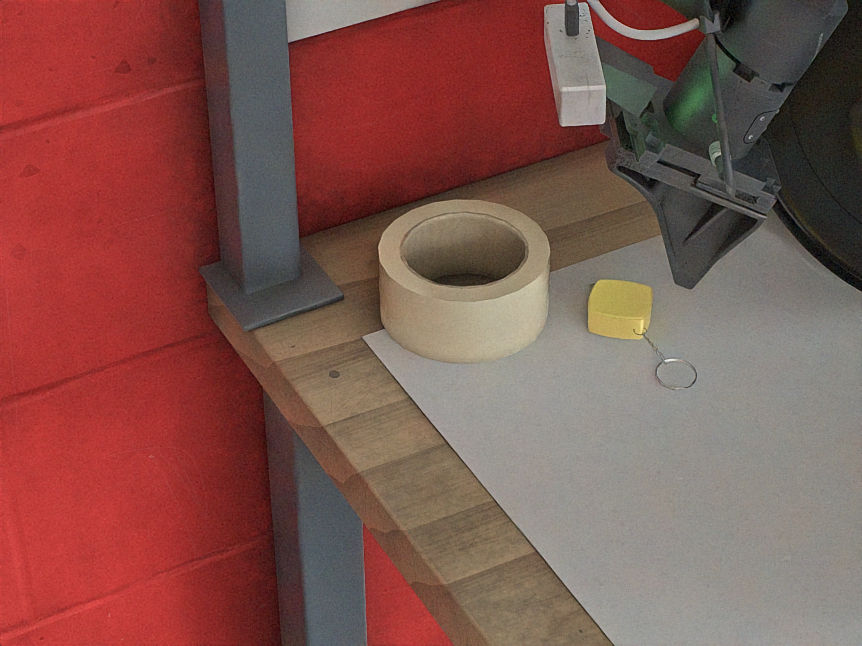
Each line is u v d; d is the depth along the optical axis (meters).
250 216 1.303
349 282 1.353
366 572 1.618
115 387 1.391
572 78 1.139
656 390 1.266
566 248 1.379
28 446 1.383
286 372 1.283
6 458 1.379
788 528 1.173
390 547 1.204
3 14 1.195
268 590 1.575
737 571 1.147
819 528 1.172
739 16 1.148
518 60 1.402
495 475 1.208
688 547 1.161
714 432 1.236
